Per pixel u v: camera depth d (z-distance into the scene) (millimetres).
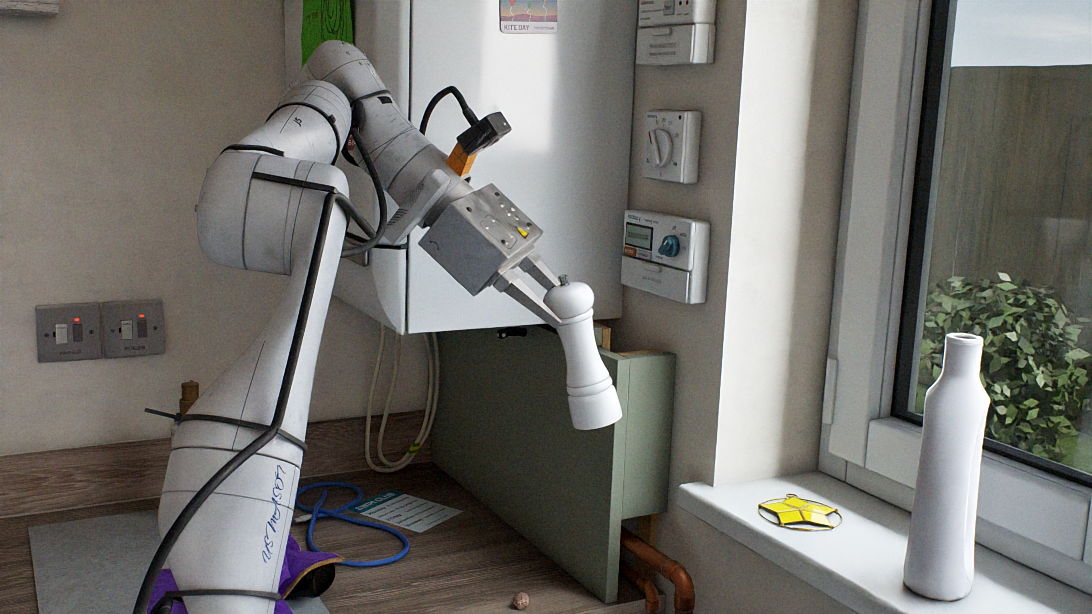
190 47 1575
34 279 1534
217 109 1609
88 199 1548
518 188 1334
